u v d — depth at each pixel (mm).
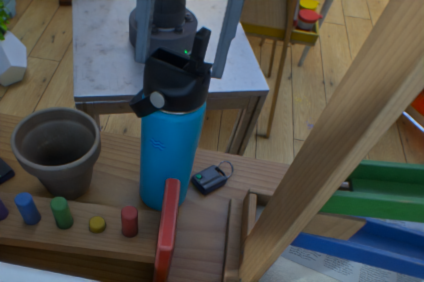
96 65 778
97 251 391
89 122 452
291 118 1773
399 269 334
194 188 528
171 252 342
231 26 303
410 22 167
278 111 1794
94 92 732
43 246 396
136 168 541
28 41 1965
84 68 770
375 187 281
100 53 801
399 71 169
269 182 543
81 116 456
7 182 513
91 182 522
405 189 278
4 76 1683
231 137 932
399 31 175
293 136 1709
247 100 793
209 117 1739
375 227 340
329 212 279
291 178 303
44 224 400
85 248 388
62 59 1902
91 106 751
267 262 340
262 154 1634
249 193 477
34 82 1792
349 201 263
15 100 1716
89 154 419
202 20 898
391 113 178
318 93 1887
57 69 1856
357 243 318
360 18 2314
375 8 2394
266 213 363
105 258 460
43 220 402
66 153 508
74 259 457
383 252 318
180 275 454
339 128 224
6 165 512
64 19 2098
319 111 1813
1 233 390
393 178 281
